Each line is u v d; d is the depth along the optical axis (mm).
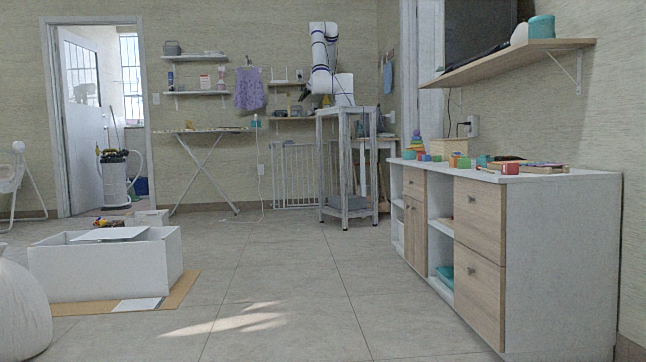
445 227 1862
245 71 4404
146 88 4527
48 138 4504
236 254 2866
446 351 1484
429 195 2024
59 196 4559
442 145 2175
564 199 1305
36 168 4523
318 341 1589
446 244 2055
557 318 1342
